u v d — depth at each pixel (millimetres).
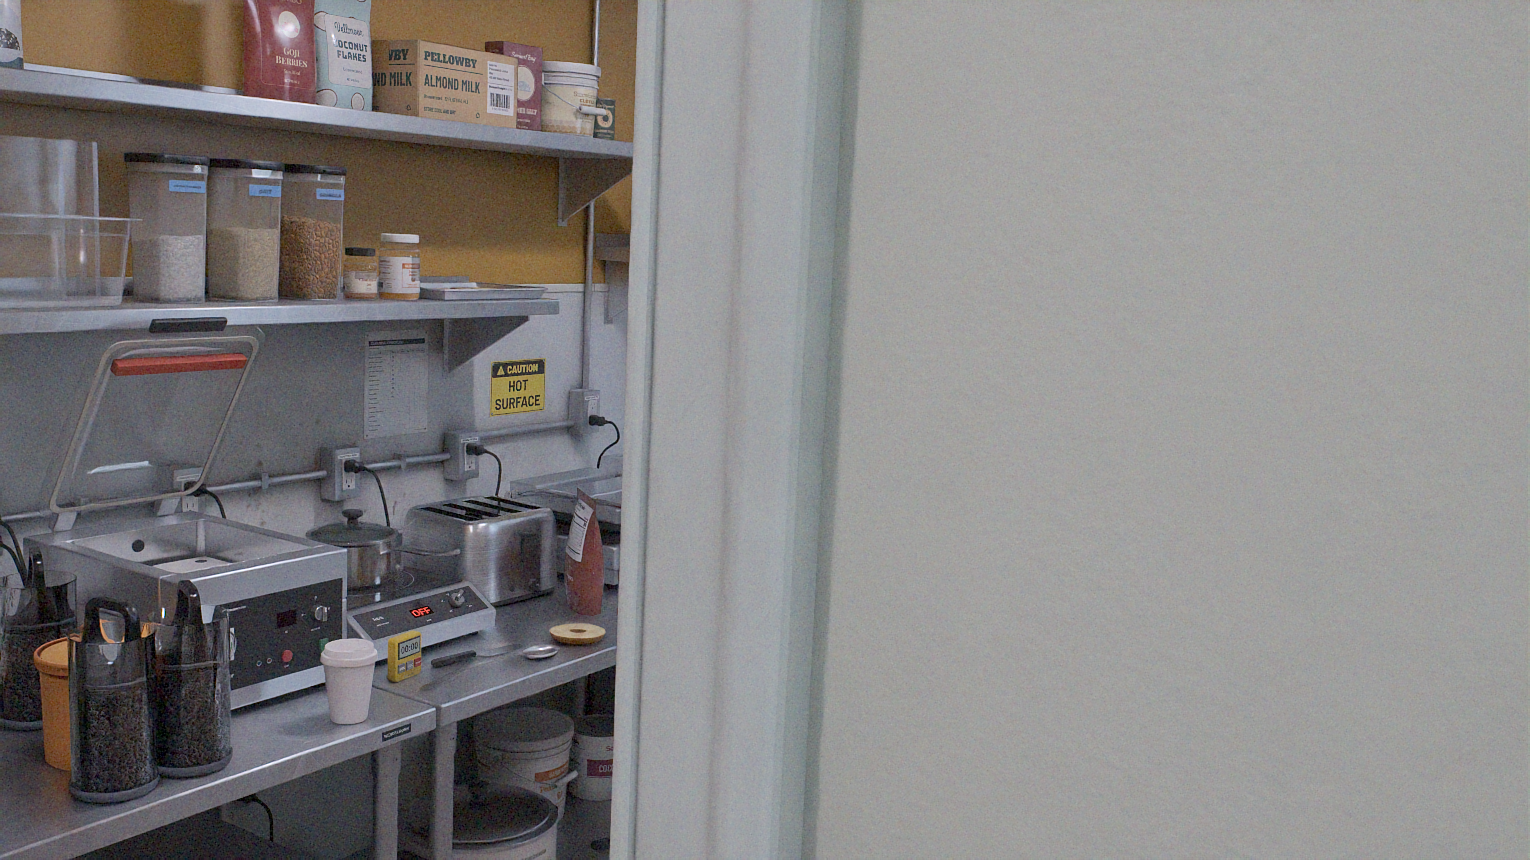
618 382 3934
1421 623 304
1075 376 343
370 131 2829
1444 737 304
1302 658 319
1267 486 320
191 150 2766
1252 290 317
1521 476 291
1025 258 347
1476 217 291
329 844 3270
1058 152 340
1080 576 347
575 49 3630
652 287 405
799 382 372
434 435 3386
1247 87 314
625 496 416
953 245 357
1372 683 311
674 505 404
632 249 406
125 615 1972
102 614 2339
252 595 2328
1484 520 296
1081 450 344
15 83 2178
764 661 383
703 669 402
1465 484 297
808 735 397
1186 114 322
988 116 349
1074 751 352
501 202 3477
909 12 358
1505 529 294
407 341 3279
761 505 379
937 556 368
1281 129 311
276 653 2382
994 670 362
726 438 390
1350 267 305
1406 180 298
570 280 3720
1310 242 310
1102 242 336
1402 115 297
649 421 411
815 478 384
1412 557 304
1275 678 323
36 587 2208
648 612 415
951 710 371
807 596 388
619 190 3840
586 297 3758
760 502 379
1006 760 363
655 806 419
